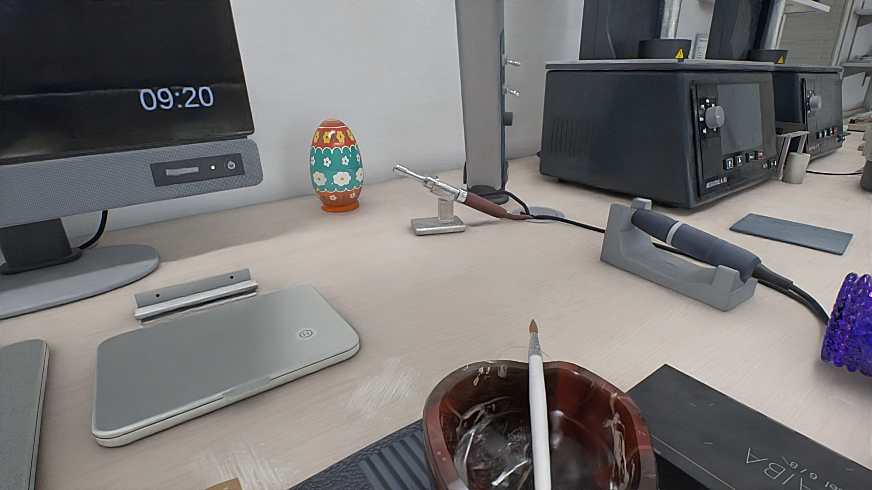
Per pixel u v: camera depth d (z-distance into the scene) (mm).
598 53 798
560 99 797
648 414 252
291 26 706
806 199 746
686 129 636
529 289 450
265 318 378
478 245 564
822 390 300
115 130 434
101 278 465
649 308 411
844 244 540
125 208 644
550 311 409
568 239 580
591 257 524
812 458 219
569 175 822
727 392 301
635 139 699
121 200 449
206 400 284
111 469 247
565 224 636
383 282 469
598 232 604
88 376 325
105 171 437
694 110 635
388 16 799
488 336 372
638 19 851
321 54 748
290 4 695
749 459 220
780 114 975
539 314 404
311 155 675
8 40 375
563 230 613
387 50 818
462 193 604
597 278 471
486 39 571
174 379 302
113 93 428
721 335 367
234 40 485
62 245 505
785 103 962
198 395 287
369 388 312
